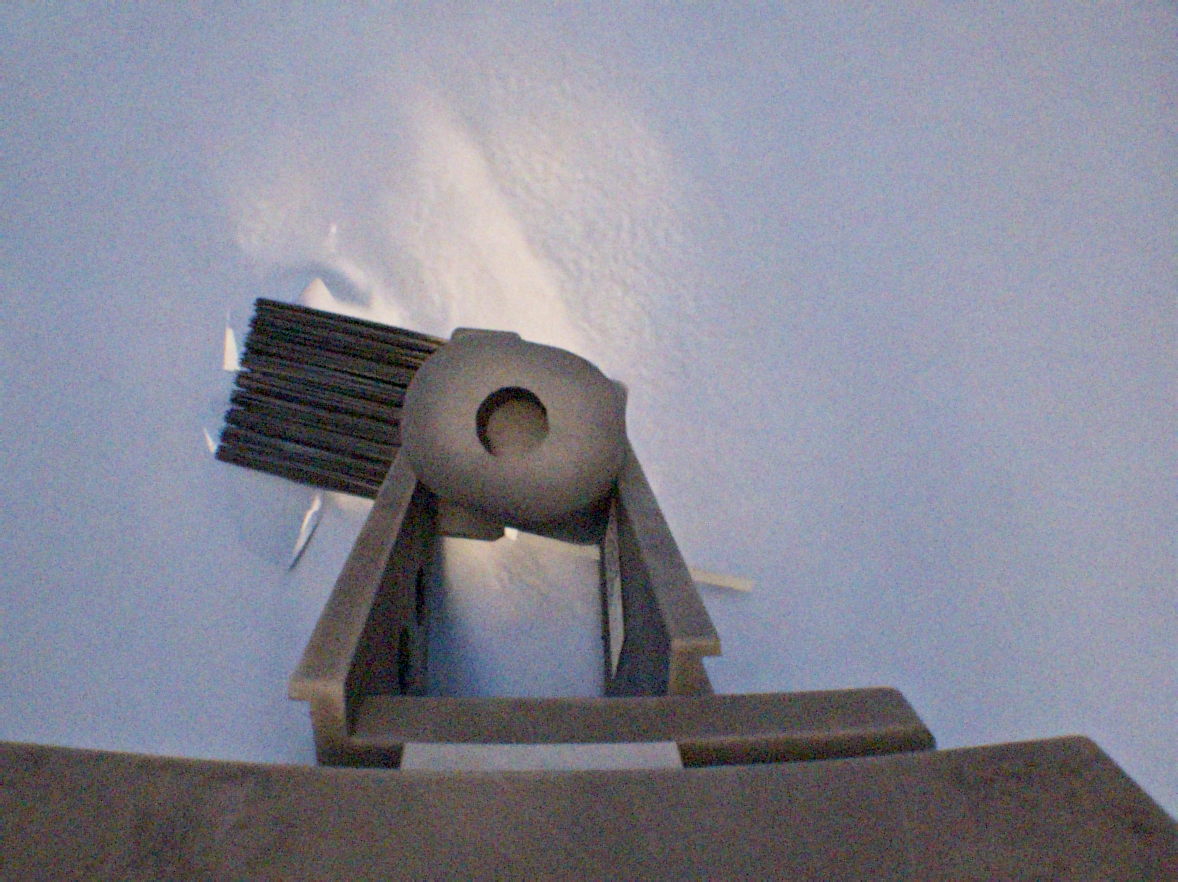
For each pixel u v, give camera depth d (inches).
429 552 5.10
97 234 6.65
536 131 6.89
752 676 6.68
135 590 6.47
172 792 2.03
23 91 6.69
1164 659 6.88
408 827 2.00
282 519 6.31
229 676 6.47
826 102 7.04
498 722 2.71
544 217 6.84
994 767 2.25
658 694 3.09
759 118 7.00
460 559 6.63
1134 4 7.33
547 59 6.94
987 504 6.88
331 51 6.85
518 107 6.90
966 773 2.23
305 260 6.71
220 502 6.55
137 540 6.50
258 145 6.77
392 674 3.53
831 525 6.79
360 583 3.20
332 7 6.88
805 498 6.80
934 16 7.17
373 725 2.65
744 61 7.03
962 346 6.96
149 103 6.75
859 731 2.68
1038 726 6.77
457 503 4.29
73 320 6.59
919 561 6.81
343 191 6.78
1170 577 6.93
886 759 2.31
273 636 6.51
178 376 6.61
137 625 6.45
